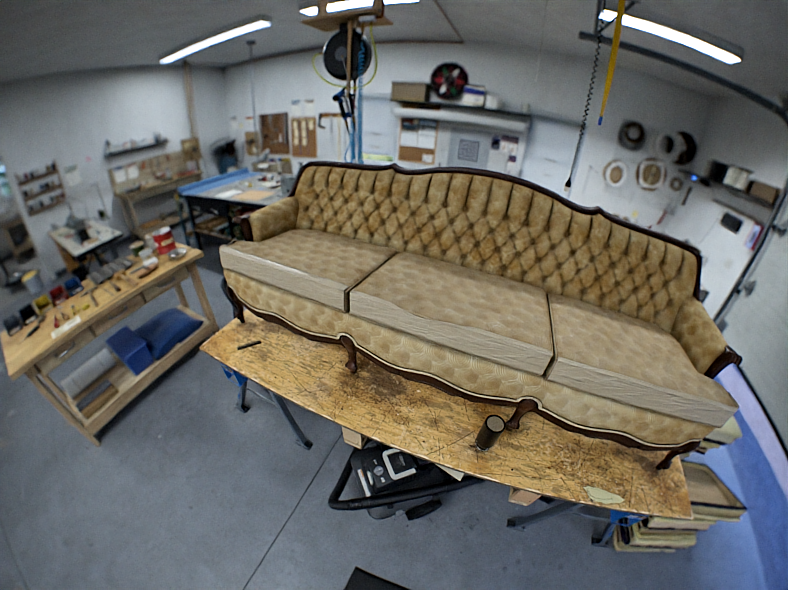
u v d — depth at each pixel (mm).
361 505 1059
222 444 1534
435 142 4006
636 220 3311
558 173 3608
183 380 1887
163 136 3935
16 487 793
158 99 3549
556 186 3705
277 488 1372
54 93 1970
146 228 3860
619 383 718
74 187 2768
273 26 2606
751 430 1515
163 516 1078
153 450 1381
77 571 643
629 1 1138
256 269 1151
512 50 2933
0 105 1348
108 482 1115
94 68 2324
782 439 897
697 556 873
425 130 3964
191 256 1810
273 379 1191
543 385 839
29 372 849
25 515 704
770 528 791
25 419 1183
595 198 3520
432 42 3224
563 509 1055
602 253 1099
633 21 1277
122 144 3232
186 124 4272
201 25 2132
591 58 2595
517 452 971
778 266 1248
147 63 2976
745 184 1607
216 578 901
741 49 922
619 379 713
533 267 1216
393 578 1040
